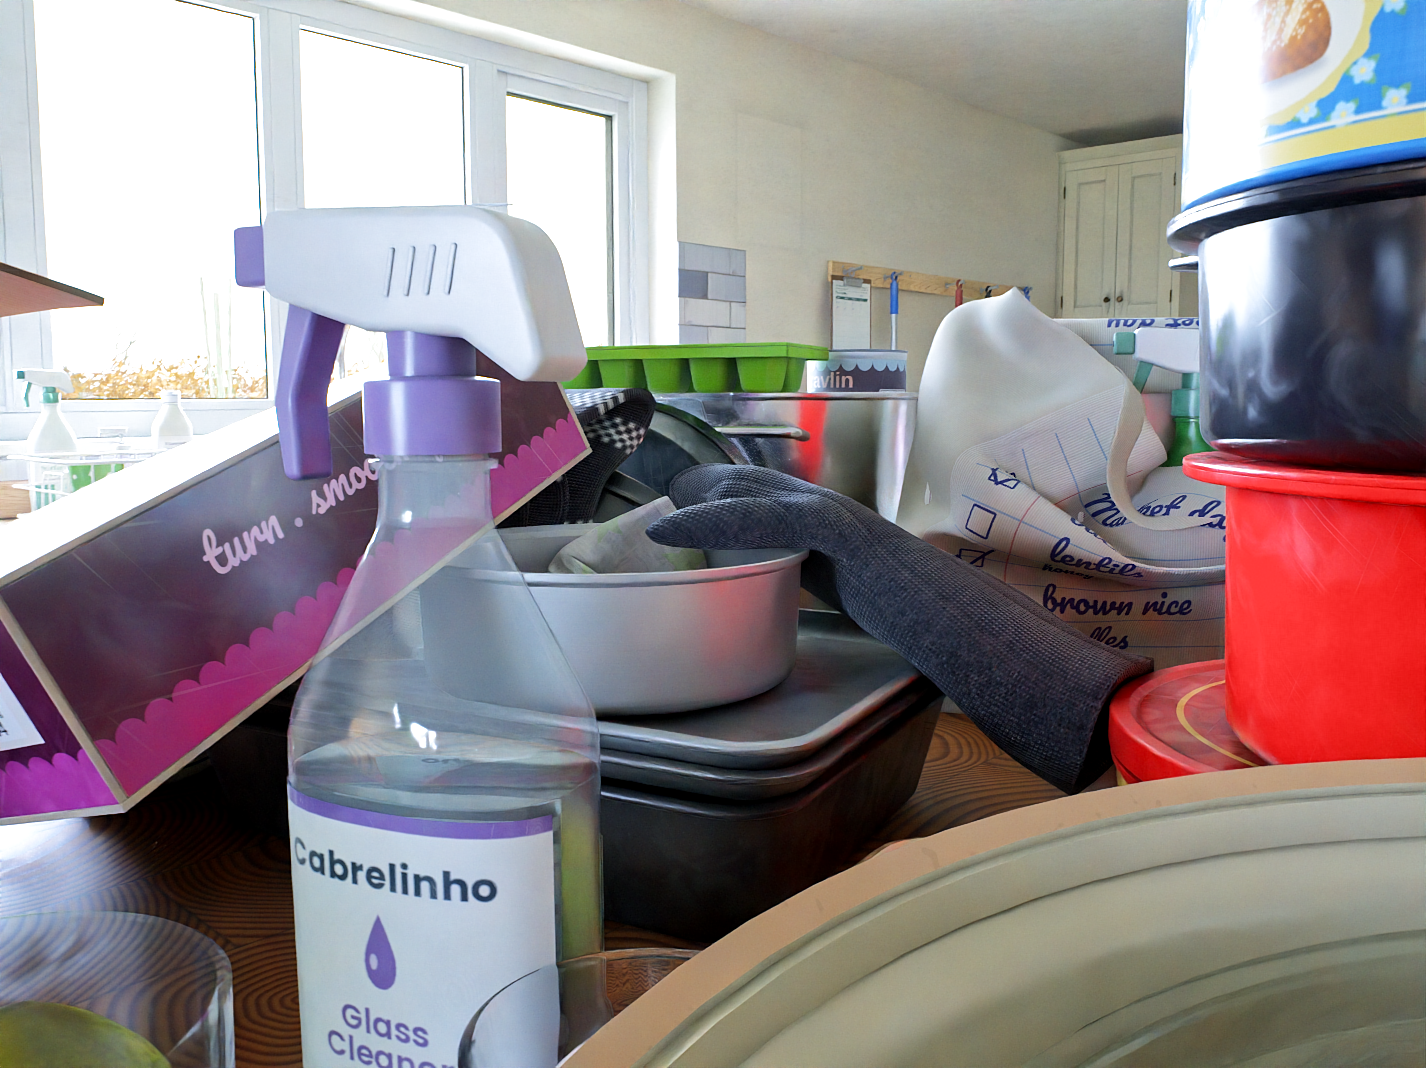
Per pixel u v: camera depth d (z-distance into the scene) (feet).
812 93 12.266
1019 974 0.560
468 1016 0.901
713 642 1.666
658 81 10.937
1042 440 2.582
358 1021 0.937
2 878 1.774
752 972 0.456
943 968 0.539
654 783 1.507
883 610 1.790
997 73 13.167
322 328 0.980
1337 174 1.123
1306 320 1.213
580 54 10.125
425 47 9.254
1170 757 1.407
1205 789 0.645
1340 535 1.184
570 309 0.920
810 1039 0.474
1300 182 1.160
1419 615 1.116
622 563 2.184
